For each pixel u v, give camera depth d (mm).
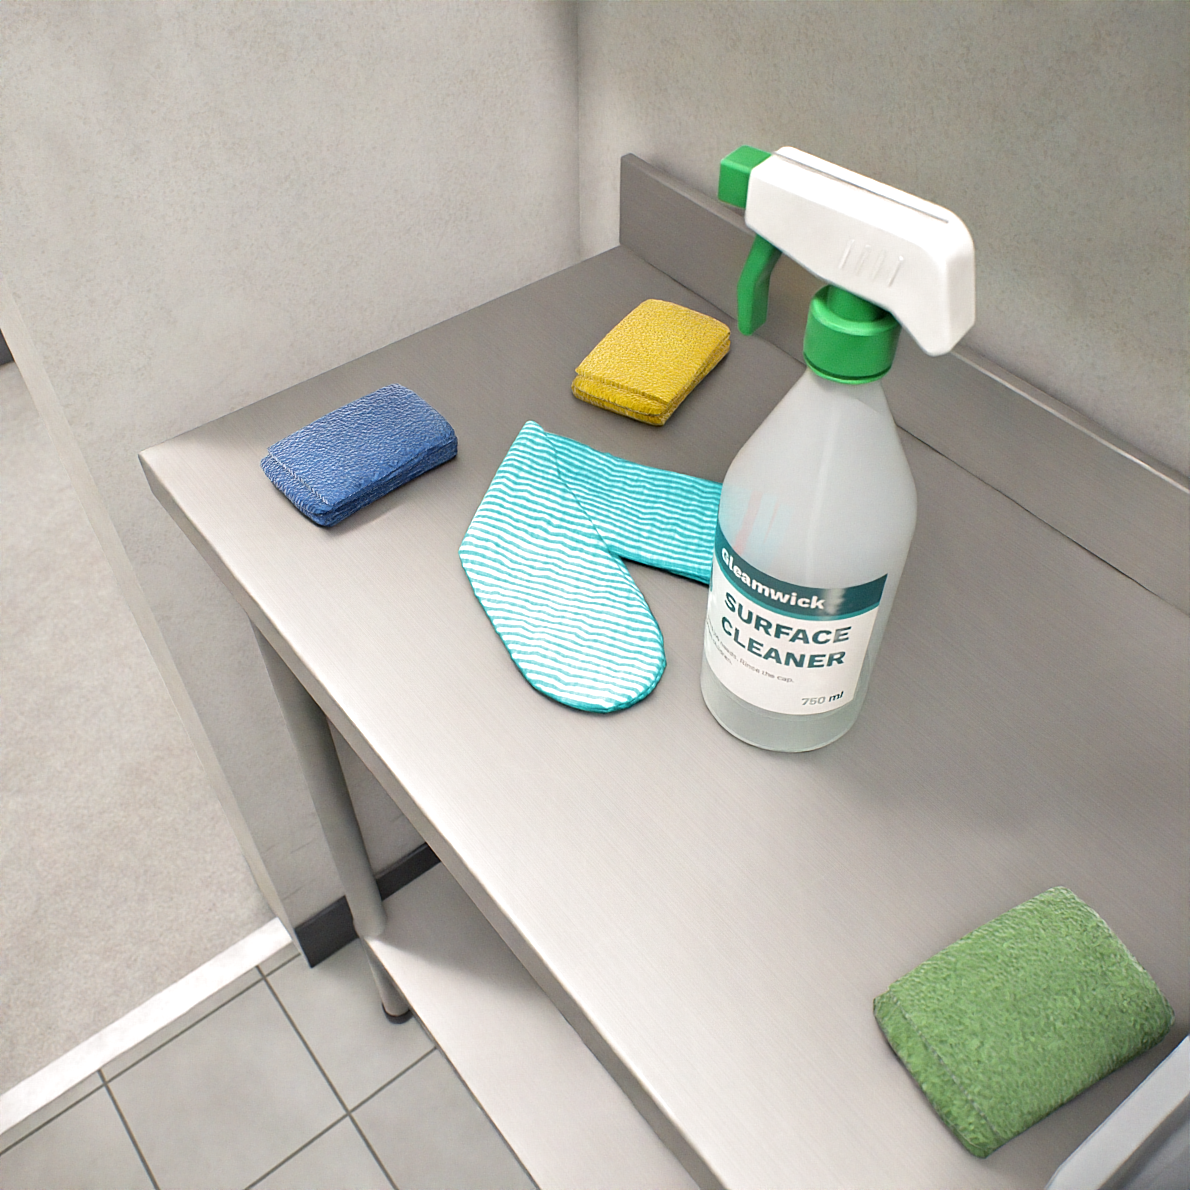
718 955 474
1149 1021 434
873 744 546
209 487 670
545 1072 1060
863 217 365
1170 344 564
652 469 667
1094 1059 426
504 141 830
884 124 639
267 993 1340
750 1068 443
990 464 662
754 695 513
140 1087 1266
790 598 459
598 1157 1010
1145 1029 433
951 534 644
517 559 613
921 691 568
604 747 545
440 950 1141
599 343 734
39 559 1823
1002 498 664
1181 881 497
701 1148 423
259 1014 1323
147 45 634
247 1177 1204
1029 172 581
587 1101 1042
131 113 650
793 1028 454
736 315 783
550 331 777
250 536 642
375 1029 1311
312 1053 1293
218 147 695
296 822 1172
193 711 995
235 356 792
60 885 1434
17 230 648
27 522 1881
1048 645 589
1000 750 544
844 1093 436
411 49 739
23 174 632
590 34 805
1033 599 610
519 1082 1054
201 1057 1289
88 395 738
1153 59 505
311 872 1246
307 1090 1265
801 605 460
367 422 677
